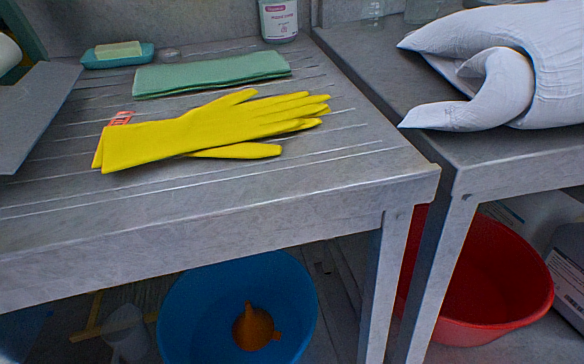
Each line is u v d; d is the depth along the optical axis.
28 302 0.381
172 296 0.931
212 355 0.945
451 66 0.529
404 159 0.389
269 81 0.594
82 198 0.379
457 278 1.048
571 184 0.460
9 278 0.333
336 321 1.208
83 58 0.697
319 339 0.959
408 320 0.632
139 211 0.355
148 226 0.330
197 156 0.418
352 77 0.615
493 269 1.030
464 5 0.796
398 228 0.427
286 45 0.733
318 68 0.621
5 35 0.572
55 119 0.532
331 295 1.286
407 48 0.615
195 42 0.783
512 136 0.406
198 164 0.414
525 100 0.380
